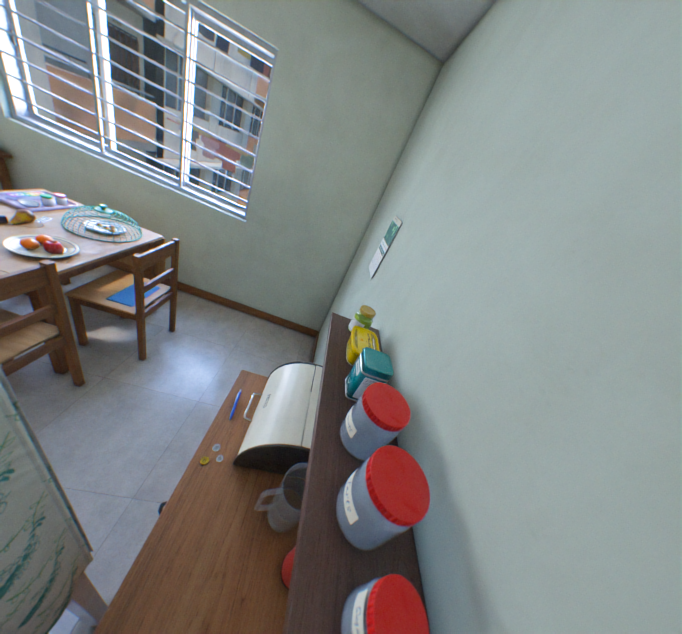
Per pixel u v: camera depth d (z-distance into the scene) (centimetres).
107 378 156.6
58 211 154.3
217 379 189.1
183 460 139.4
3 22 156.5
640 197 26.8
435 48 149.3
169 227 217.5
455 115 97.8
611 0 41.2
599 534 20.7
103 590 95.6
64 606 50.5
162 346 191.6
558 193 37.2
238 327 244.8
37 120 186.9
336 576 31.7
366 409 41.7
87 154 187.2
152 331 198.6
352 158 188.6
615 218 28.4
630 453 20.7
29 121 180.0
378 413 40.7
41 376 142.4
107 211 154.0
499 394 34.4
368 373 52.5
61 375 147.1
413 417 51.5
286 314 269.2
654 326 22.1
